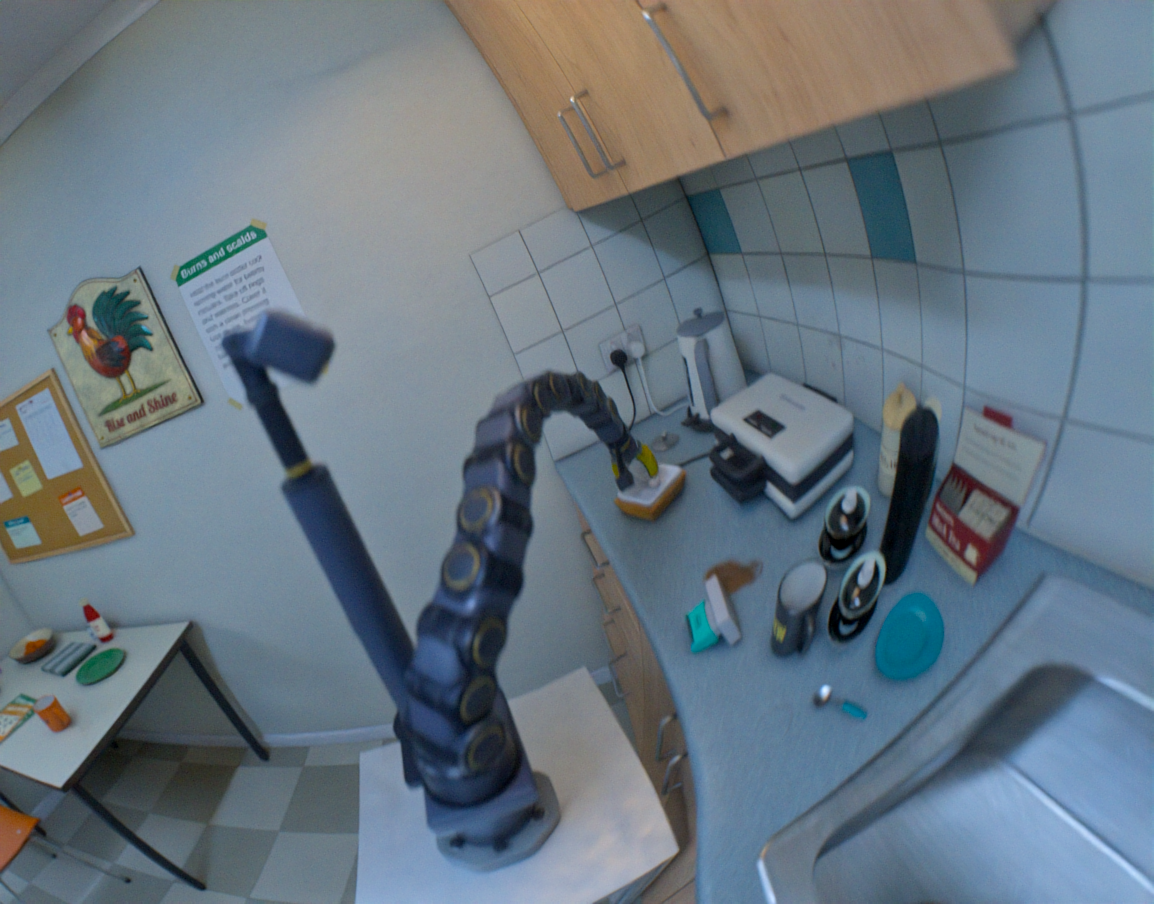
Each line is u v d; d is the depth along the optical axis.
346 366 1.162
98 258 1.361
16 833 0.744
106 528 1.505
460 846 0.299
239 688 1.454
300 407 1.218
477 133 0.976
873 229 0.217
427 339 1.087
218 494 1.341
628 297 0.903
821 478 0.319
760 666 0.219
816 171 0.338
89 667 1.304
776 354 0.624
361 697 1.295
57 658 1.418
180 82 1.195
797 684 0.129
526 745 0.442
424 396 1.108
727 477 0.505
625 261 0.893
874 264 0.234
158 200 1.267
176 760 1.518
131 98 1.252
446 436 1.102
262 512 1.302
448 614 0.352
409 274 1.080
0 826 0.775
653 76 0.393
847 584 0.134
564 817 0.282
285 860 0.859
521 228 0.976
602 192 0.710
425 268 1.065
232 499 1.328
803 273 0.465
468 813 0.276
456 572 0.364
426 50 0.979
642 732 0.559
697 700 0.264
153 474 1.409
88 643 1.506
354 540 0.420
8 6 0.965
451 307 1.058
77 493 1.523
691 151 0.394
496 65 0.881
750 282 0.667
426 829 0.377
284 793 1.177
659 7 0.296
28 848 0.984
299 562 1.288
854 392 0.340
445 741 0.298
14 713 1.100
